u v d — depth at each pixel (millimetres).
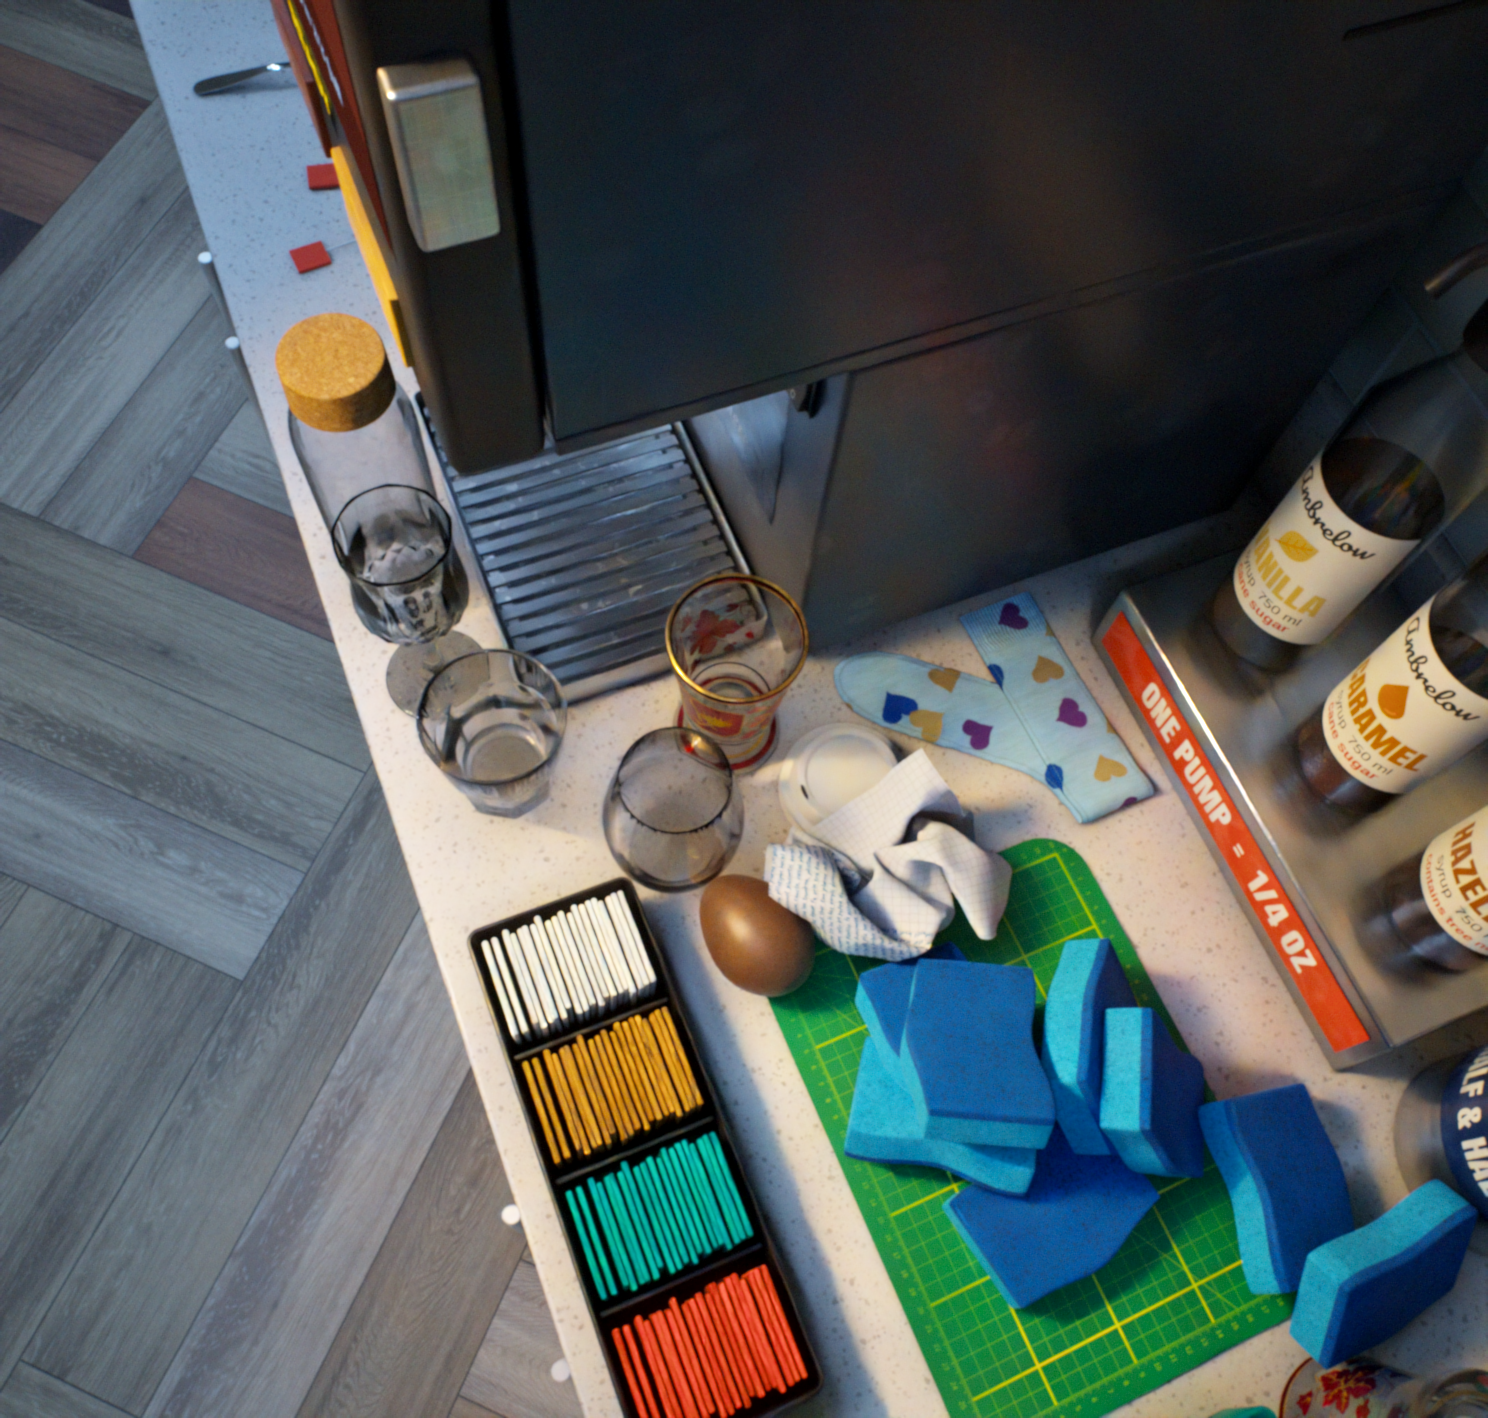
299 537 1867
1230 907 809
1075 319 624
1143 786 828
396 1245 1498
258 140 1012
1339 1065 761
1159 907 806
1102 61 480
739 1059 752
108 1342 1439
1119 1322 706
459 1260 1496
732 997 767
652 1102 692
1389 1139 758
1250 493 938
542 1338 1469
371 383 666
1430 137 607
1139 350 672
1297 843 753
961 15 435
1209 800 800
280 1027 1589
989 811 825
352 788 1719
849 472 666
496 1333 1468
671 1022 710
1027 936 791
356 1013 1602
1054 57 469
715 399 567
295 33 562
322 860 1677
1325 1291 658
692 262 488
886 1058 714
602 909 732
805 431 673
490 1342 1464
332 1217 1506
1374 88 558
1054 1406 687
